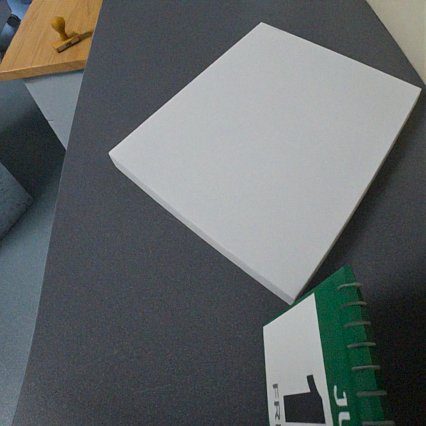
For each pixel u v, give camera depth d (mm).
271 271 254
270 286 256
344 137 335
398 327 235
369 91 374
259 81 398
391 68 429
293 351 184
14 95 1771
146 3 579
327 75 396
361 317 139
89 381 226
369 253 278
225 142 344
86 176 355
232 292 266
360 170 308
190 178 318
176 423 207
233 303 260
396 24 459
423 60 406
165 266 285
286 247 266
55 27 746
